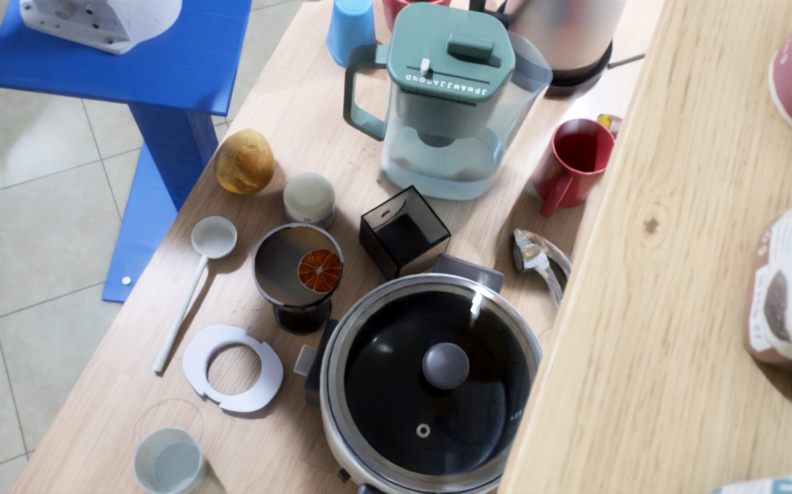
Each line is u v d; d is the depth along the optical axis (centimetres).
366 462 67.6
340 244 94.1
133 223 187.6
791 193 40.1
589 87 106.2
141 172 193.1
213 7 113.2
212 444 83.8
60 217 188.1
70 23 108.9
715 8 44.6
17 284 180.8
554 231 97.2
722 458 34.4
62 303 179.8
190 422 84.5
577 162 101.0
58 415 83.7
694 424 34.9
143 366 86.5
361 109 91.8
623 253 38.0
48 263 183.3
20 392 171.4
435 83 74.6
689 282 37.7
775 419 35.3
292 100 101.6
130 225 187.4
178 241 92.6
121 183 192.9
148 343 87.5
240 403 84.5
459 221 96.6
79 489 81.0
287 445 84.4
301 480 83.1
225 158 91.5
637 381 35.5
